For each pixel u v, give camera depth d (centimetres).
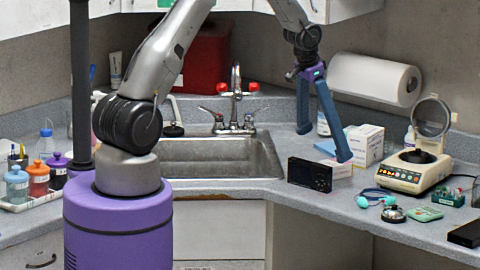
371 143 400.8
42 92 442.8
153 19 475.2
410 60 414.2
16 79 433.2
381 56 422.3
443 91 407.3
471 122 401.9
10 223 364.7
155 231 324.8
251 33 462.3
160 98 328.4
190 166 435.1
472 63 397.3
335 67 418.7
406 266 432.3
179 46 330.2
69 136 438.3
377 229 359.0
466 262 339.0
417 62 412.3
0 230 359.9
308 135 433.9
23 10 389.8
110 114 324.7
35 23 394.2
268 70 460.0
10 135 433.2
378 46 422.4
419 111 415.7
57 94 448.1
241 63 468.8
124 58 468.4
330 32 435.9
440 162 382.4
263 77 462.4
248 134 434.9
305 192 383.0
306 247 410.9
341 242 425.1
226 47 448.3
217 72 444.1
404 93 404.8
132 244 322.5
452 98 405.3
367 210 368.1
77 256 328.3
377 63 410.4
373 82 407.9
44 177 377.6
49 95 445.5
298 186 387.9
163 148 433.9
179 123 443.2
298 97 387.4
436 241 345.6
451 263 418.4
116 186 325.8
